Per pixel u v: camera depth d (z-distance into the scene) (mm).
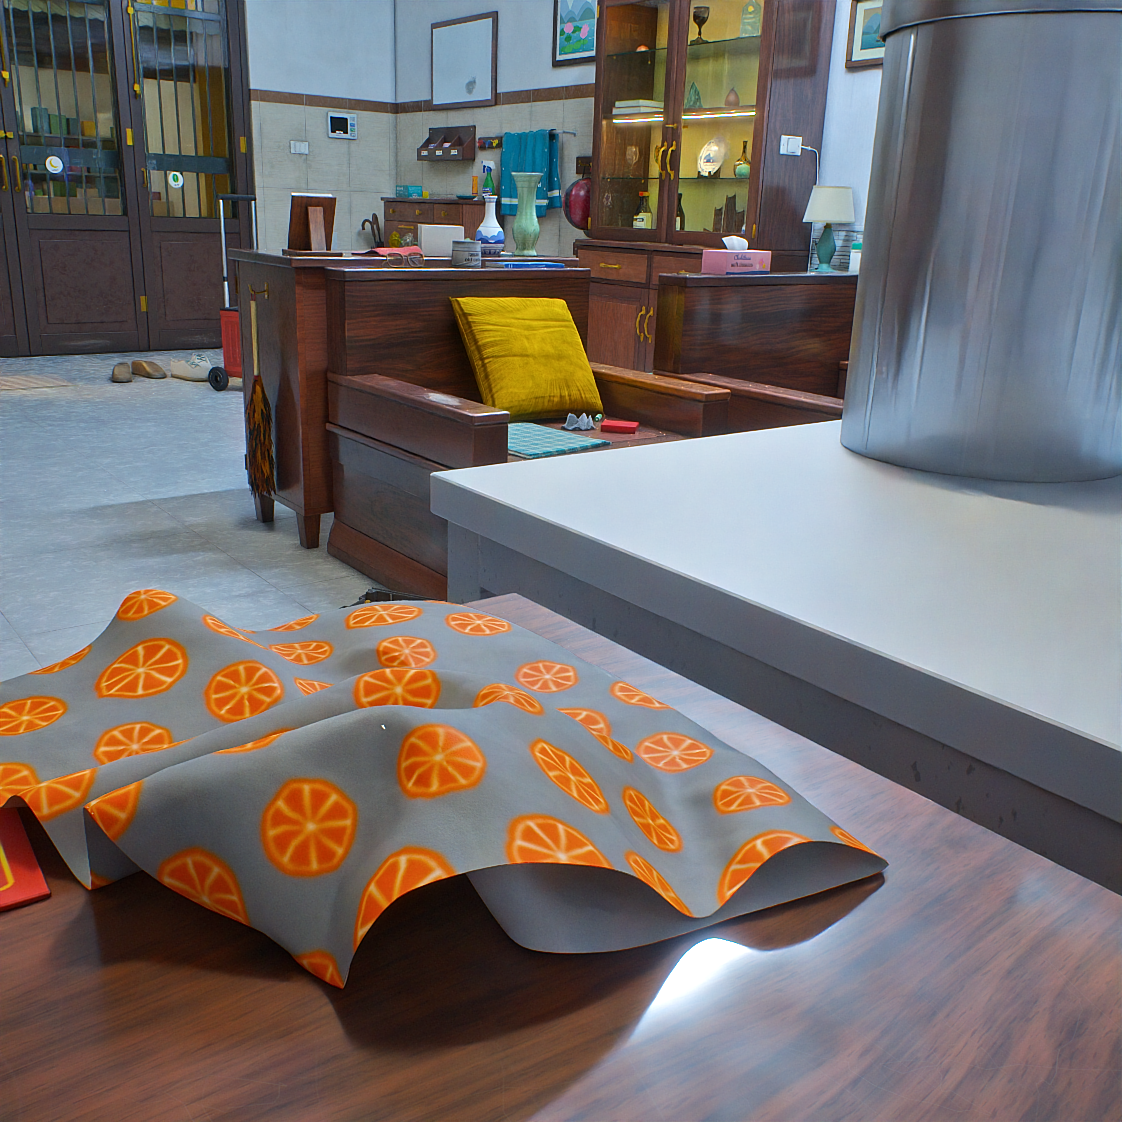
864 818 377
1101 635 573
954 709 511
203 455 4178
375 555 2856
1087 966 306
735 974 297
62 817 332
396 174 7455
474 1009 281
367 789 308
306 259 2862
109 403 5130
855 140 4510
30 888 320
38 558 2947
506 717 337
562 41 5874
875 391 959
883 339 944
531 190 3338
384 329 2876
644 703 445
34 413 4838
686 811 371
